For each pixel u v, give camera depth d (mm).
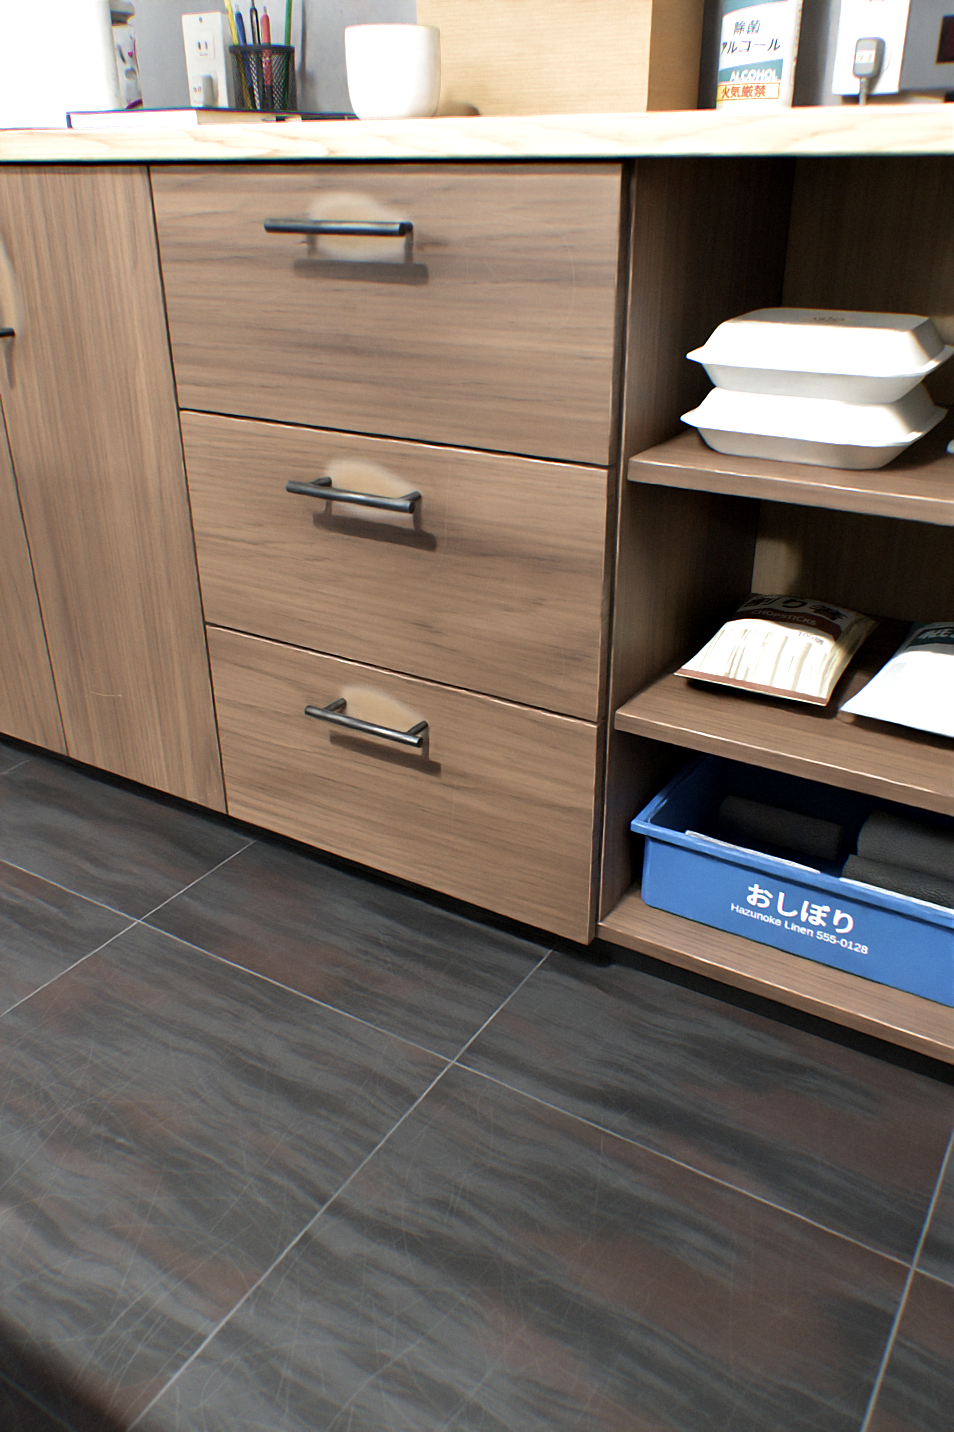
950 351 993
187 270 1142
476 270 972
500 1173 1010
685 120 822
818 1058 1136
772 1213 970
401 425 1075
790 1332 872
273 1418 815
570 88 1115
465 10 1137
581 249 915
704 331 1083
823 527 1329
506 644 1108
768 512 1357
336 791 1321
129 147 1102
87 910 1369
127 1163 1023
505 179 927
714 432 995
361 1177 1007
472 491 1061
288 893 1398
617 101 1098
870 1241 944
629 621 1087
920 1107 1077
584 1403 823
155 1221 967
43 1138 1050
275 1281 914
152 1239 951
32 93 1222
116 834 1523
